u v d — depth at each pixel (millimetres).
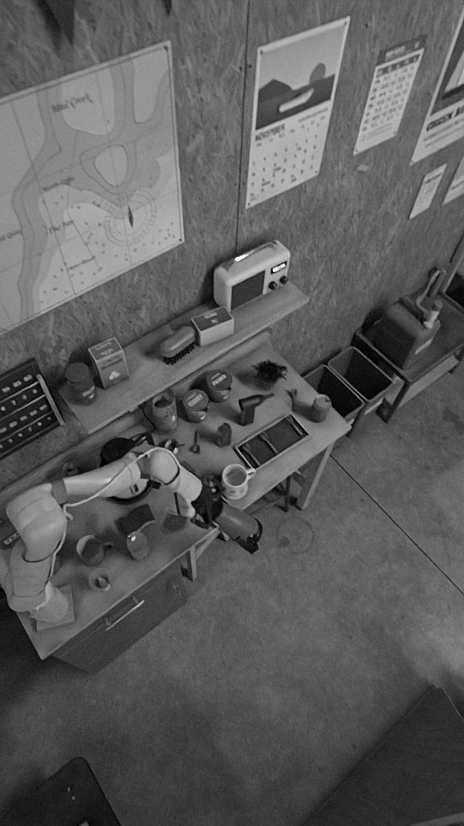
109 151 1109
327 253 2019
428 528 2700
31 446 1672
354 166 1726
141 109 1089
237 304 1662
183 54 1065
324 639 2406
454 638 2426
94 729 2194
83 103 1003
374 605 2491
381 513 2735
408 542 2658
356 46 1355
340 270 2190
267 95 1278
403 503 2768
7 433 1526
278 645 2386
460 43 1623
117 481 1142
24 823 1774
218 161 1329
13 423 1511
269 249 1637
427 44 1529
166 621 2425
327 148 1571
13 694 2252
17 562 1115
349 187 1795
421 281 2919
